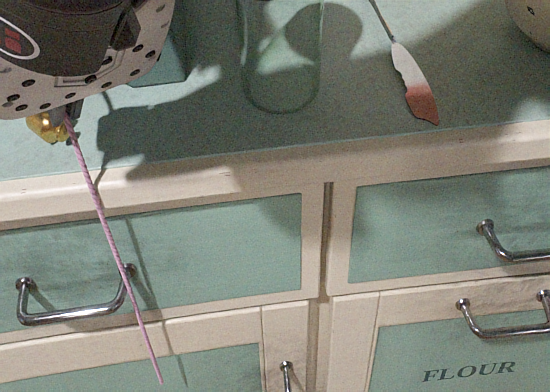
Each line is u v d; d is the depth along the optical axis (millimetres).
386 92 446
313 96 446
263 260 496
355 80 458
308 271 519
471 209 484
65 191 392
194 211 445
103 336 544
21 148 416
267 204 450
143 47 286
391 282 546
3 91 251
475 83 450
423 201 470
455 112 428
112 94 455
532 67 461
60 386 604
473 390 732
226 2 544
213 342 576
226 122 428
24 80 249
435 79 455
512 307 599
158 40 291
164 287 503
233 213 452
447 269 537
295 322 571
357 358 633
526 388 743
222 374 634
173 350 576
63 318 450
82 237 448
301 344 600
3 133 427
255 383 656
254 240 477
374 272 528
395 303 570
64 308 503
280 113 433
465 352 666
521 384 734
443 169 424
